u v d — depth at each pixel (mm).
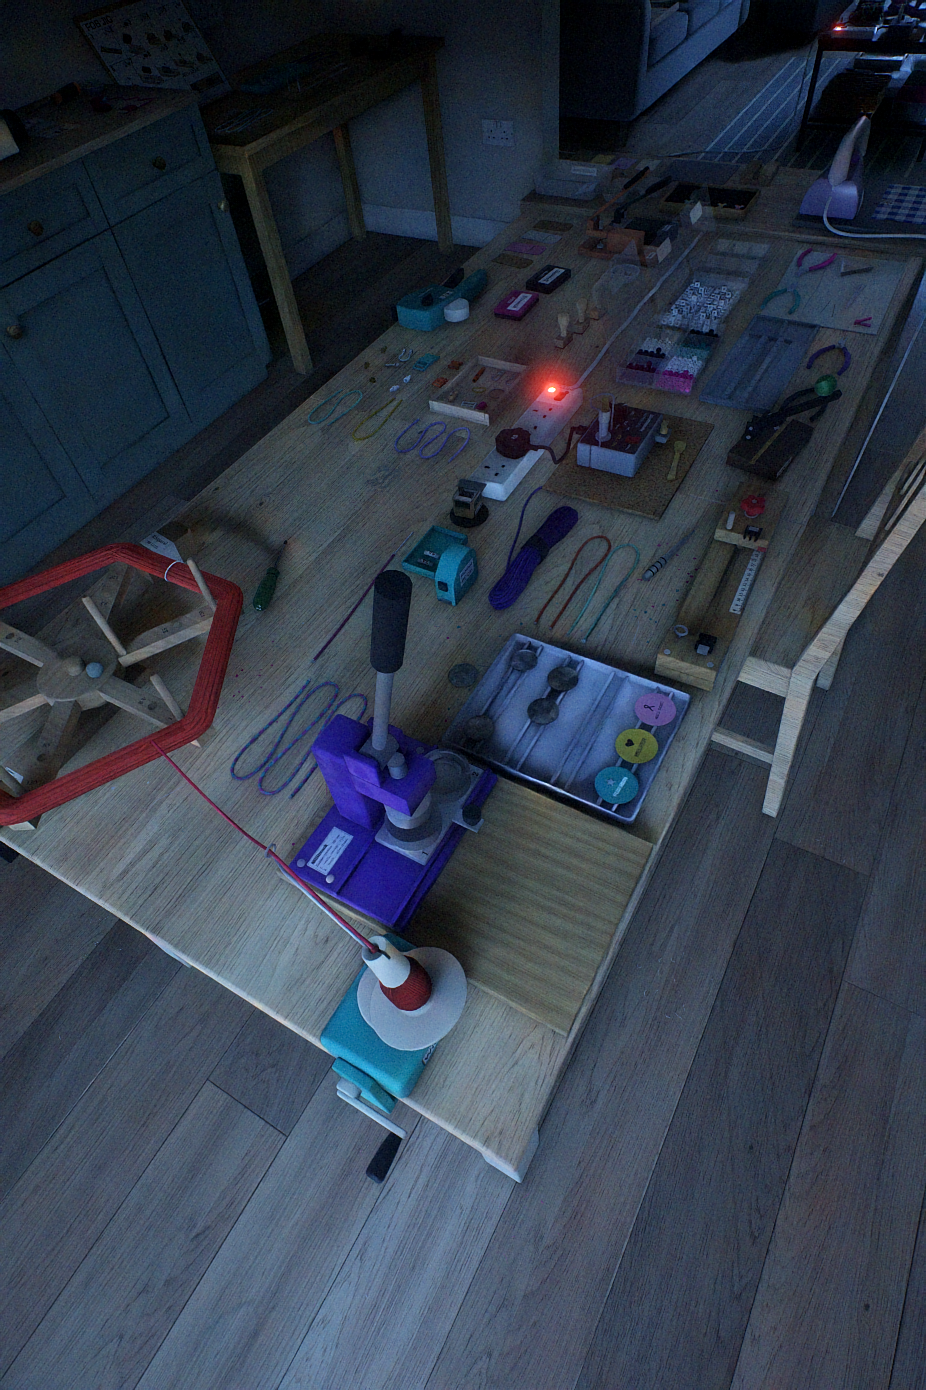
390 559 1110
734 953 1456
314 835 811
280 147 2478
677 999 1415
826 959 1435
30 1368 1169
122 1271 1234
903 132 3591
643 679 922
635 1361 1112
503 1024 706
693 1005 1406
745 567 1012
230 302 2608
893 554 1040
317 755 720
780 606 1390
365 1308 1177
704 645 902
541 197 1891
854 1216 1194
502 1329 1148
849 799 1633
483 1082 677
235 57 2844
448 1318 1161
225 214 2460
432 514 1170
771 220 1697
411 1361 1134
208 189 2375
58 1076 1427
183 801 888
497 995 708
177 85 2530
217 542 1175
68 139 2036
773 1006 1392
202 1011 1479
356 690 968
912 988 1390
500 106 3031
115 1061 1436
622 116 3973
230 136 2381
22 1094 1414
